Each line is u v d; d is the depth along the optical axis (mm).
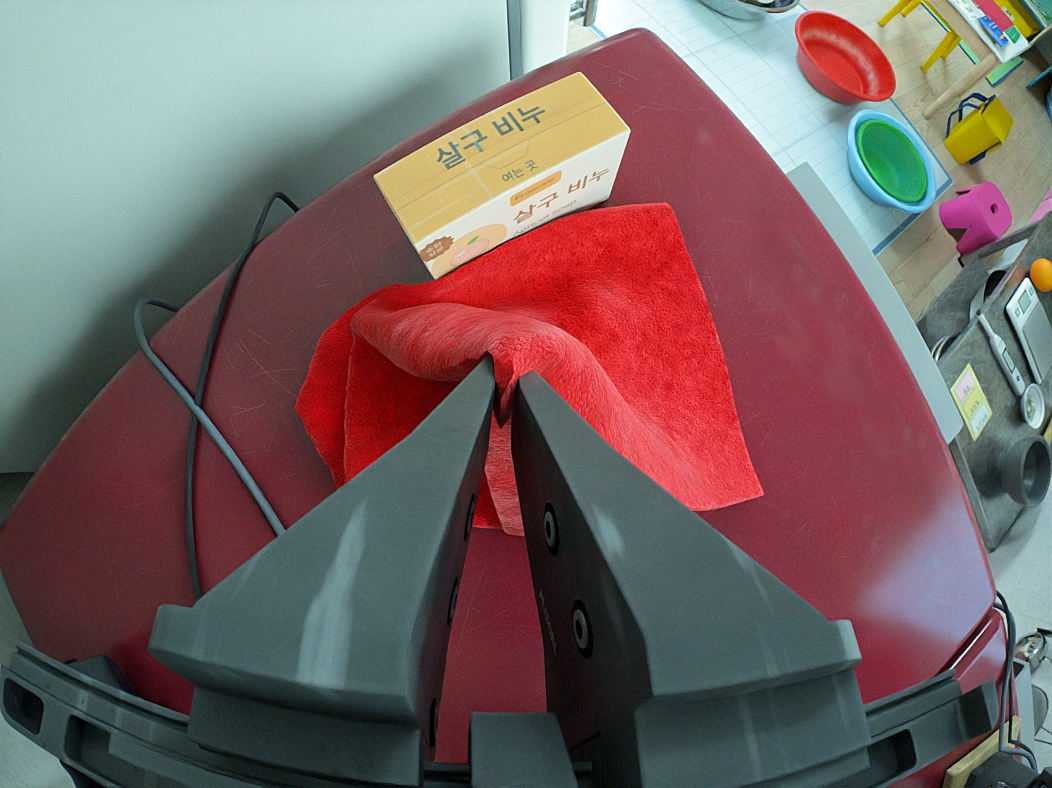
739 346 231
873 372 231
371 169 237
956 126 1288
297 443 224
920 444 228
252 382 226
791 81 1310
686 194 238
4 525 214
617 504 64
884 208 1275
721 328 232
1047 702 340
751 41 1323
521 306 222
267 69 226
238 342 228
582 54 246
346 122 317
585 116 174
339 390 216
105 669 180
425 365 145
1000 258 1192
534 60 377
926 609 220
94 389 347
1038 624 489
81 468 219
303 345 228
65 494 217
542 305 222
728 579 52
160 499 219
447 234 175
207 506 220
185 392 220
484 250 210
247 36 195
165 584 215
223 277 232
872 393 230
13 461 301
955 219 1224
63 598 210
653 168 239
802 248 236
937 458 228
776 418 228
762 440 227
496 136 173
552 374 116
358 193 235
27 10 76
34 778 153
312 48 234
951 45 1264
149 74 169
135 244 265
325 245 233
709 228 236
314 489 222
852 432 228
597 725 54
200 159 250
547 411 88
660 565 53
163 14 143
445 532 57
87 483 219
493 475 162
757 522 224
